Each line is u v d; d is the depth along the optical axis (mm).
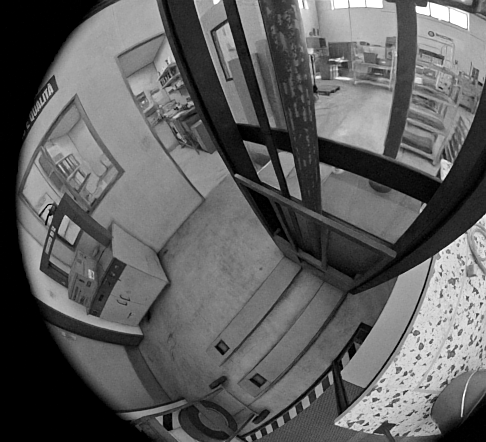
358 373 508
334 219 576
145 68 1869
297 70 195
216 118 410
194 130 2251
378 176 315
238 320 936
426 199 264
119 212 957
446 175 189
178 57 228
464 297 291
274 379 618
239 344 810
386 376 226
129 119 778
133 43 378
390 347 570
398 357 260
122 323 617
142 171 1093
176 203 1569
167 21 127
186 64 255
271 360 724
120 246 793
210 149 2601
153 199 1294
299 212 421
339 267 997
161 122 2761
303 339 812
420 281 778
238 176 540
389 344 585
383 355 548
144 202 1205
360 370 519
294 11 118
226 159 526
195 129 2201
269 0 98
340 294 978
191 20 168
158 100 2708
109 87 446
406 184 278
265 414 376
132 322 738
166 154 1269
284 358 730
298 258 977
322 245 505
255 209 698
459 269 365
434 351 220
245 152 566
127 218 1054
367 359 559
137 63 1372
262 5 108
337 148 333
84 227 455
